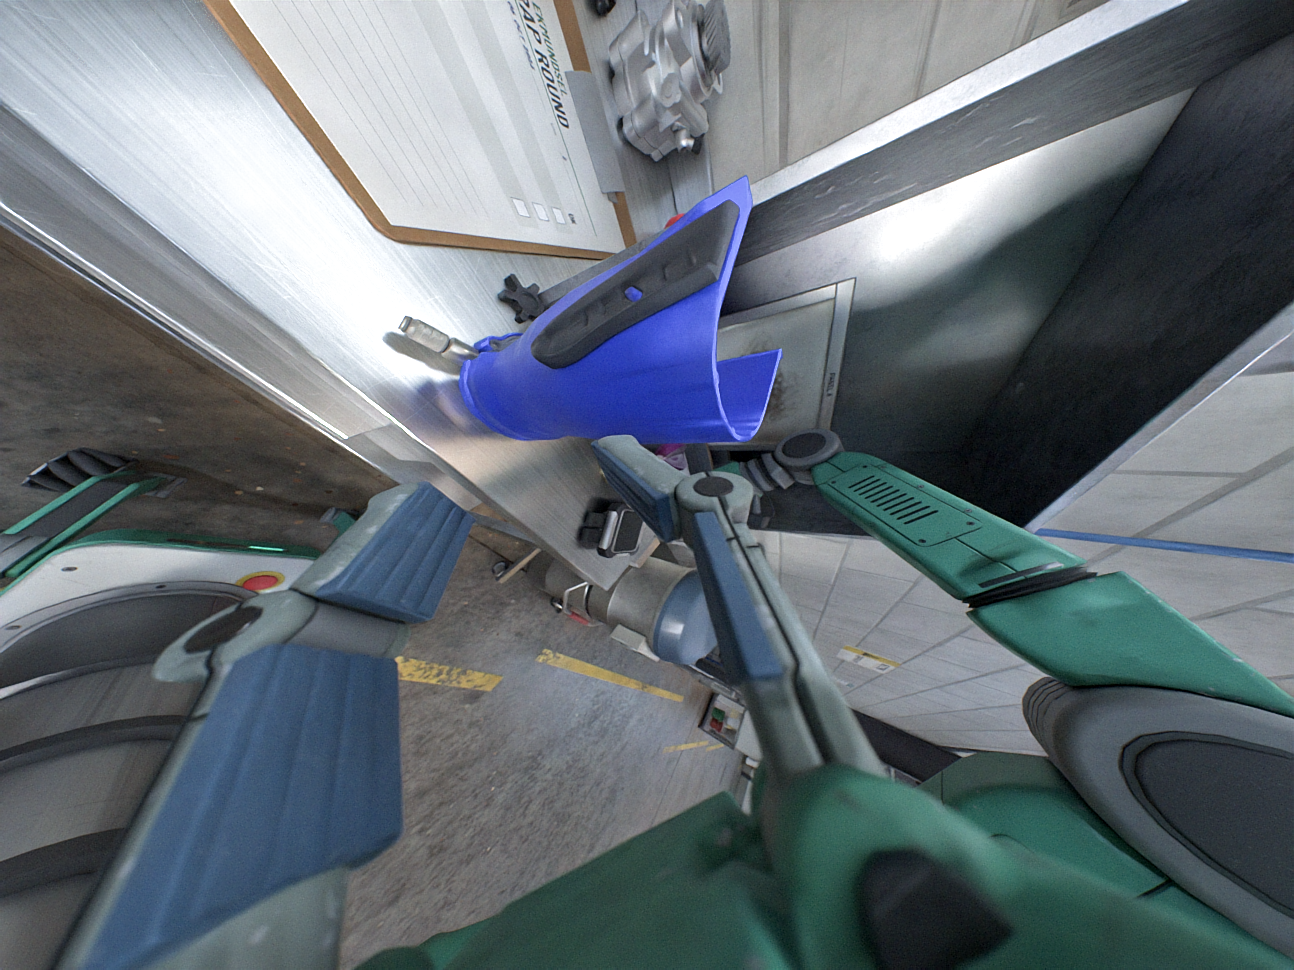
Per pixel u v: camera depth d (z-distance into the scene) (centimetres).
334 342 17.1
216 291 15.0
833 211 24.7
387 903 107.5
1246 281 15.4
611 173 29.2
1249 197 16.1
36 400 46.3
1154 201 22.0
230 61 13.0
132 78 11.4
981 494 37.8
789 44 28.3
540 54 22.8
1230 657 12.0
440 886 124.9
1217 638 58.9
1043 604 15.6
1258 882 9.2
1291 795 9.5
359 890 98.8
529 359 14.8
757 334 39.0
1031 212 27.4
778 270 39.2
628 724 249.5
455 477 26.1
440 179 19.3
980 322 34.8
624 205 32.8
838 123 30.5
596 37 26.7
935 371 40.5
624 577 97.1
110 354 50.2
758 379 16.2
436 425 22.1
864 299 37.7
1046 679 17.5
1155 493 44.2
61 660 25.4
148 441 54.4
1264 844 9.4
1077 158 24.5
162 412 55.0
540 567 120.5
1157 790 10.9
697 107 29.6
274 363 18.2
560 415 15.6
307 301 16.0
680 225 10.1
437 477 78.9
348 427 21.4
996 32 23.9
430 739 109.3
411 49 17.1
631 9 29.2
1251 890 9.3
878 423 49.9
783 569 119.9
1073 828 12.1
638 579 94.7
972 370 38.7
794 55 28.6
